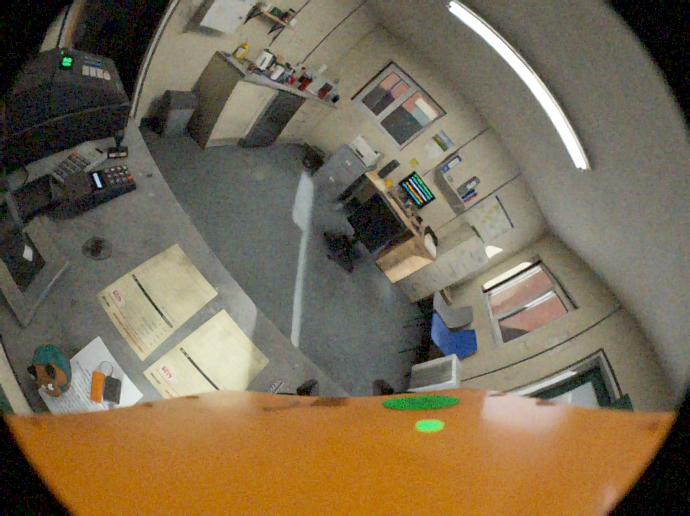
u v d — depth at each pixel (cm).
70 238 19.3
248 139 209.8
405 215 255.8
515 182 228.6
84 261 21.0
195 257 40.1
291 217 219.7
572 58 28.1
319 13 134.5
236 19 88.6
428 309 343.8
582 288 129.8
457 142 241.9
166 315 30.4
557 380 100.3
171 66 98.2
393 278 289.2
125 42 91.1
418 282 292.8
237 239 159.5
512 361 151.2
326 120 297.9
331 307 194.2
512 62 69.5
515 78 87.9
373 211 185.7
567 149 82.3
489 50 84.9
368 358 191.4
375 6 141.7
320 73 223.8
